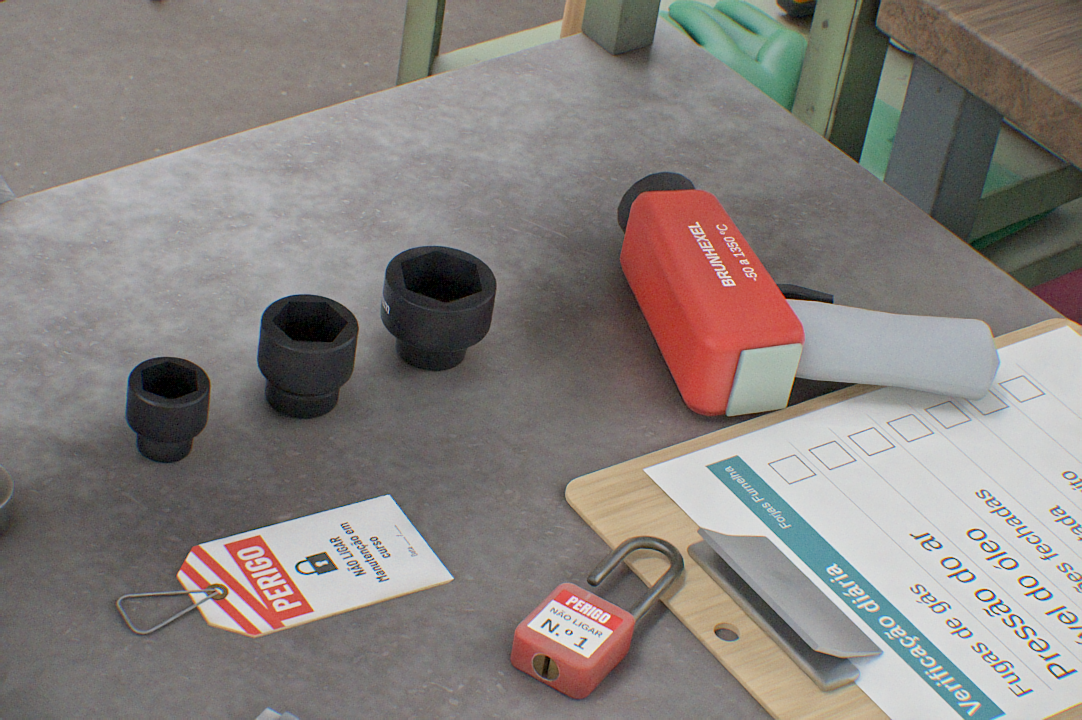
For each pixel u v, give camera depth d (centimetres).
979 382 138.1
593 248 146.9
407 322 134.5
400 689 119.6
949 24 167.6
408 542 126.8
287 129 151.8
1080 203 211.2
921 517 132.7
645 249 141.0
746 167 155.0
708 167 154.5
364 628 122.2
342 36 325.3
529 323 141.1
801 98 179.7
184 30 321.7
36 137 301.0
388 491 129.5
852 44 174.7
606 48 162.5
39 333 135.2
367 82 318.3
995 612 128.1
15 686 116.7
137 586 122.4
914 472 135.3
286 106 312.2
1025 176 213.2
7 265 139.0
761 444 135.4
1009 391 141.4
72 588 121.7
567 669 119.8
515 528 128.7
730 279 137.7
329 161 150.0
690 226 140.9
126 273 139.8
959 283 148.9
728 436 135.6
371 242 144.7
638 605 123.9
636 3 160.9
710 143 156.4
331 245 144.0
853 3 173.5
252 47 320.8
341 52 322.5
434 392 135.7
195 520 126.2
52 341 134.8
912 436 137.5
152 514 126.1
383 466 130.9
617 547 126.8
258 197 146.5
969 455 136.9
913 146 175.9
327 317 133.1
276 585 123.4
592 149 154.3
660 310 139.2
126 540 124.6
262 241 143.5
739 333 134.5
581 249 146.7
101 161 299.1
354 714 118.1
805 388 139.9
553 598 122.5
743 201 152.3
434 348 134.9
